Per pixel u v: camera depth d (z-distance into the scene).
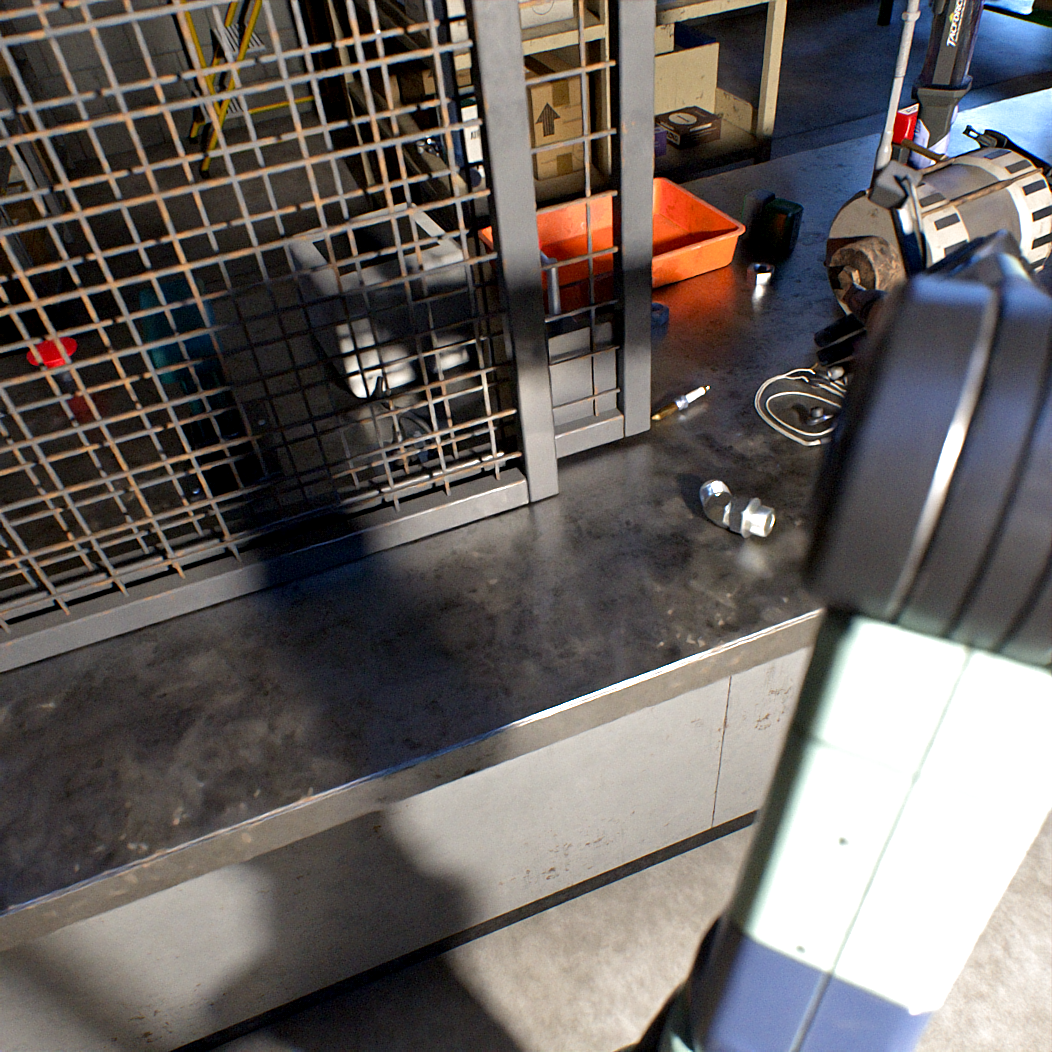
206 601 0.783
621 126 0.680
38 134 0.520
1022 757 0.240
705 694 1.180
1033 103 1.438
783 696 1.262
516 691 0.689
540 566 0.785
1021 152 1.264
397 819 1.112
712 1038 0.348
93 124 0.526
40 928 0.621
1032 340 0.210
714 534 0.792
